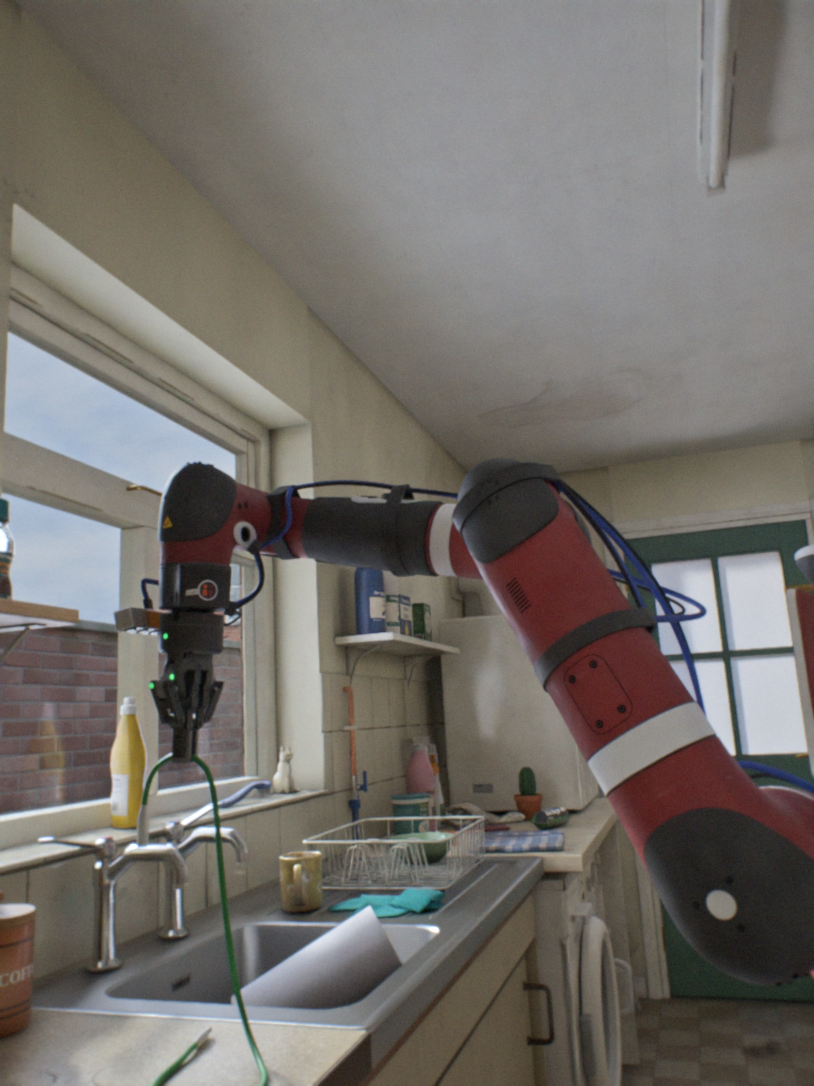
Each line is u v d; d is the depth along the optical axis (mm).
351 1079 870
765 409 3485
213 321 1880
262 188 1882
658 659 725
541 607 757
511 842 2204
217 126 1681
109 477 1702
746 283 2427
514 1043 1770
